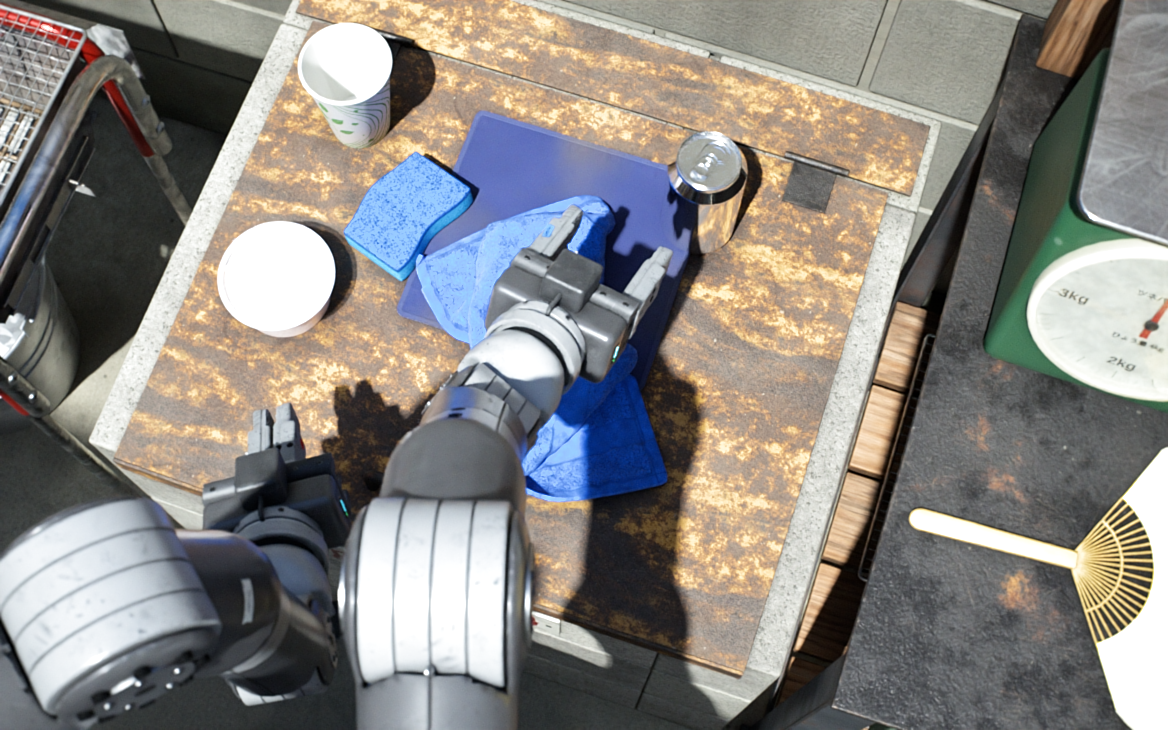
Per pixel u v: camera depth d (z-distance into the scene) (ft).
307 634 2.930
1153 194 2.920
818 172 4.474
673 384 4.264
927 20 4.180
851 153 4.506
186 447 4.199
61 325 5.992
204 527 3.389
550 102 4.555
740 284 4.363
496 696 2.337
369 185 4.463
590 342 3.454
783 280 4.368
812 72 4.638
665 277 4.357
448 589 2.265
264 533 3.283
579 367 3.427
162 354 4.289
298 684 3.034
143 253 6.538
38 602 2.179
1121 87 2.998
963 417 3.566
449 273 4.300
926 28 4.218
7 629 2.247
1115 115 2.977
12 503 6.170
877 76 4.534
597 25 4.662
